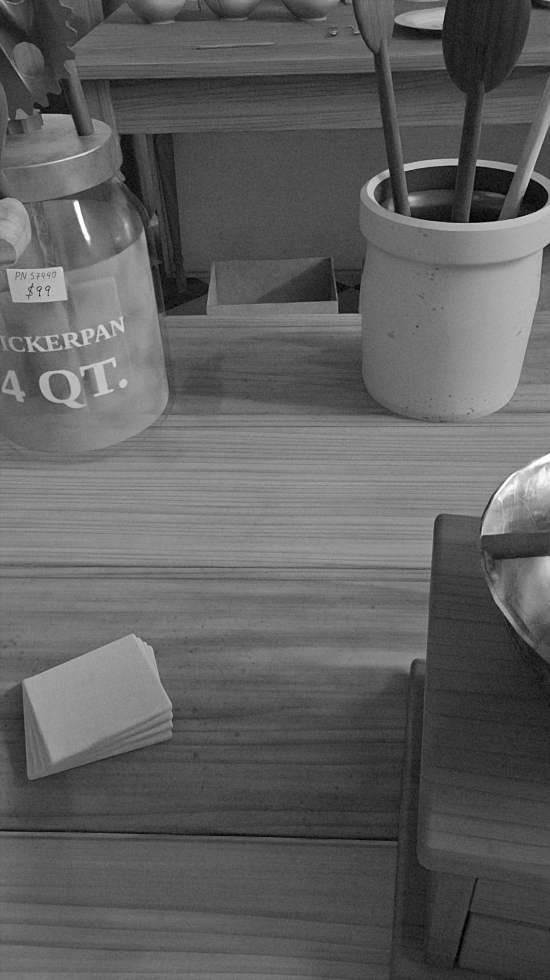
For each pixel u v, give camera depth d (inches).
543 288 76.97
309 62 58.56
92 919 12.74
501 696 10.27
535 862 8.63
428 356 21.71
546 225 19.86
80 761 14.76
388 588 18.07
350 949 12.26
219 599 17.99
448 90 61.11
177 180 94.07
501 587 9.05
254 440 22.77
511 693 10.30
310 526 19.81
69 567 19.00
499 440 22.34
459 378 22.04
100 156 18.40
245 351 26.81
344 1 75.70
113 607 17.93
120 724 14.69
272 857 13.39
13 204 15.83
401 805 13.57
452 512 20.03
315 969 12.07
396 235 19.99
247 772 14.62
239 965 12.15
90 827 13.96
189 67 59.16
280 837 13.81
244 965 12.15
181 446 22.67
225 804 14.15
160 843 13.65
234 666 16.51
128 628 17.42
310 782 14.42
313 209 95.53
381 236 20.43
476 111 17.25
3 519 20.45
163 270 104.06
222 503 20.63
